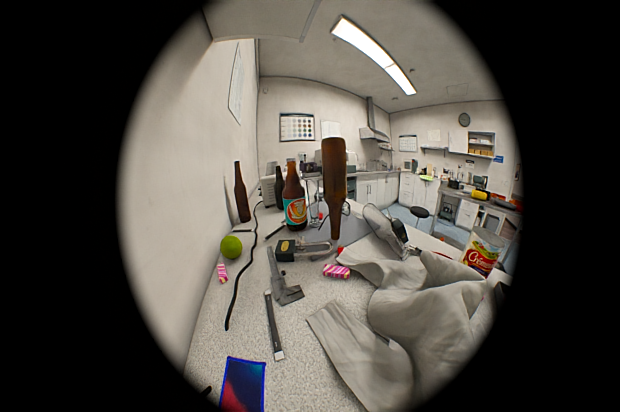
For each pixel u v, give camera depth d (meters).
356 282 0.174
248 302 0.128
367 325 0.098
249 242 0.293
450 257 0.132
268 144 1.726
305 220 0.359
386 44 0.640
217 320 0.077
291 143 1.908
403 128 2.651
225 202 0.347
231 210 0.405
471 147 0.853
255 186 1.289
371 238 0.290
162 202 0.059
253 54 0.560
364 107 2.454
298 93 1.703
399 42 0.523
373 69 1.228
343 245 0.277
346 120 2.300
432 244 0.196
